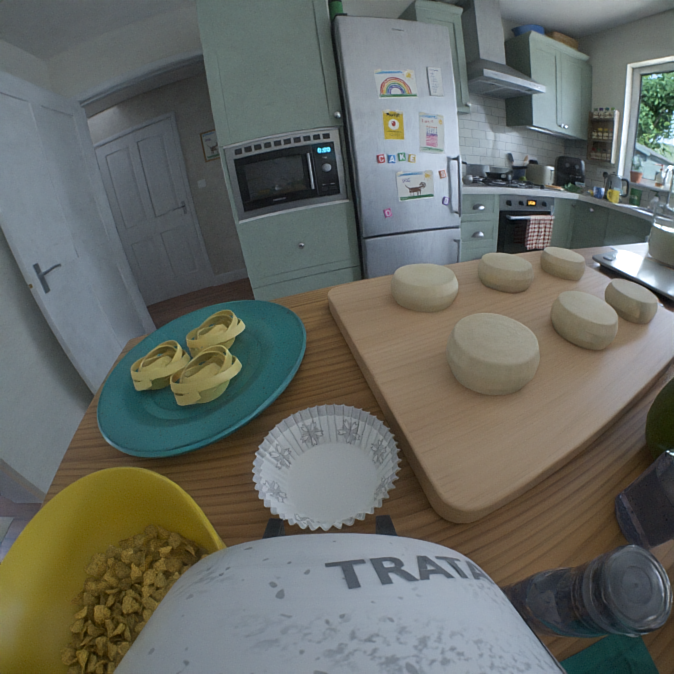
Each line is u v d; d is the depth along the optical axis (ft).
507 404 0.465
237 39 2.456
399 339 0.678
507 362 0.447
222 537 0.376
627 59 2.877
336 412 0.519
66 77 2.636
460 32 3.327
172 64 3.369
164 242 8.806
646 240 3.601
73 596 0.212
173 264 9.336
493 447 0.399
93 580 0.249
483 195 4.738
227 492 0.452
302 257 4.722
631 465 0.335
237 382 0.678
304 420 0.517
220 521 0.402
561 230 5.621
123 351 0.946
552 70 3.879
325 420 0.524
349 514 0.405
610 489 0.319
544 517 0.327
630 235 4.002
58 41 2.023
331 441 0.533
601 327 0.493
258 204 4.055
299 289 5.029
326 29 2.616
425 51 2.849
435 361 0.595
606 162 4.861
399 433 0.486
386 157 3.819
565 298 0.599
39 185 2.463
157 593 0.246
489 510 0.340
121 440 0.485
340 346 0.796
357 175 3.916
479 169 5.405
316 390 0.662
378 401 0.590
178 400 0.582
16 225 2.067
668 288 0.744
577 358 0.522
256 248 4.436
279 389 0.579
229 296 9.060
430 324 0.715
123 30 2.558
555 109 4.505
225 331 0.773
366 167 3.855
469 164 5.485
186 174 7.701
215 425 0.518
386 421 0.561
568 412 0.414
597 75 3.788
